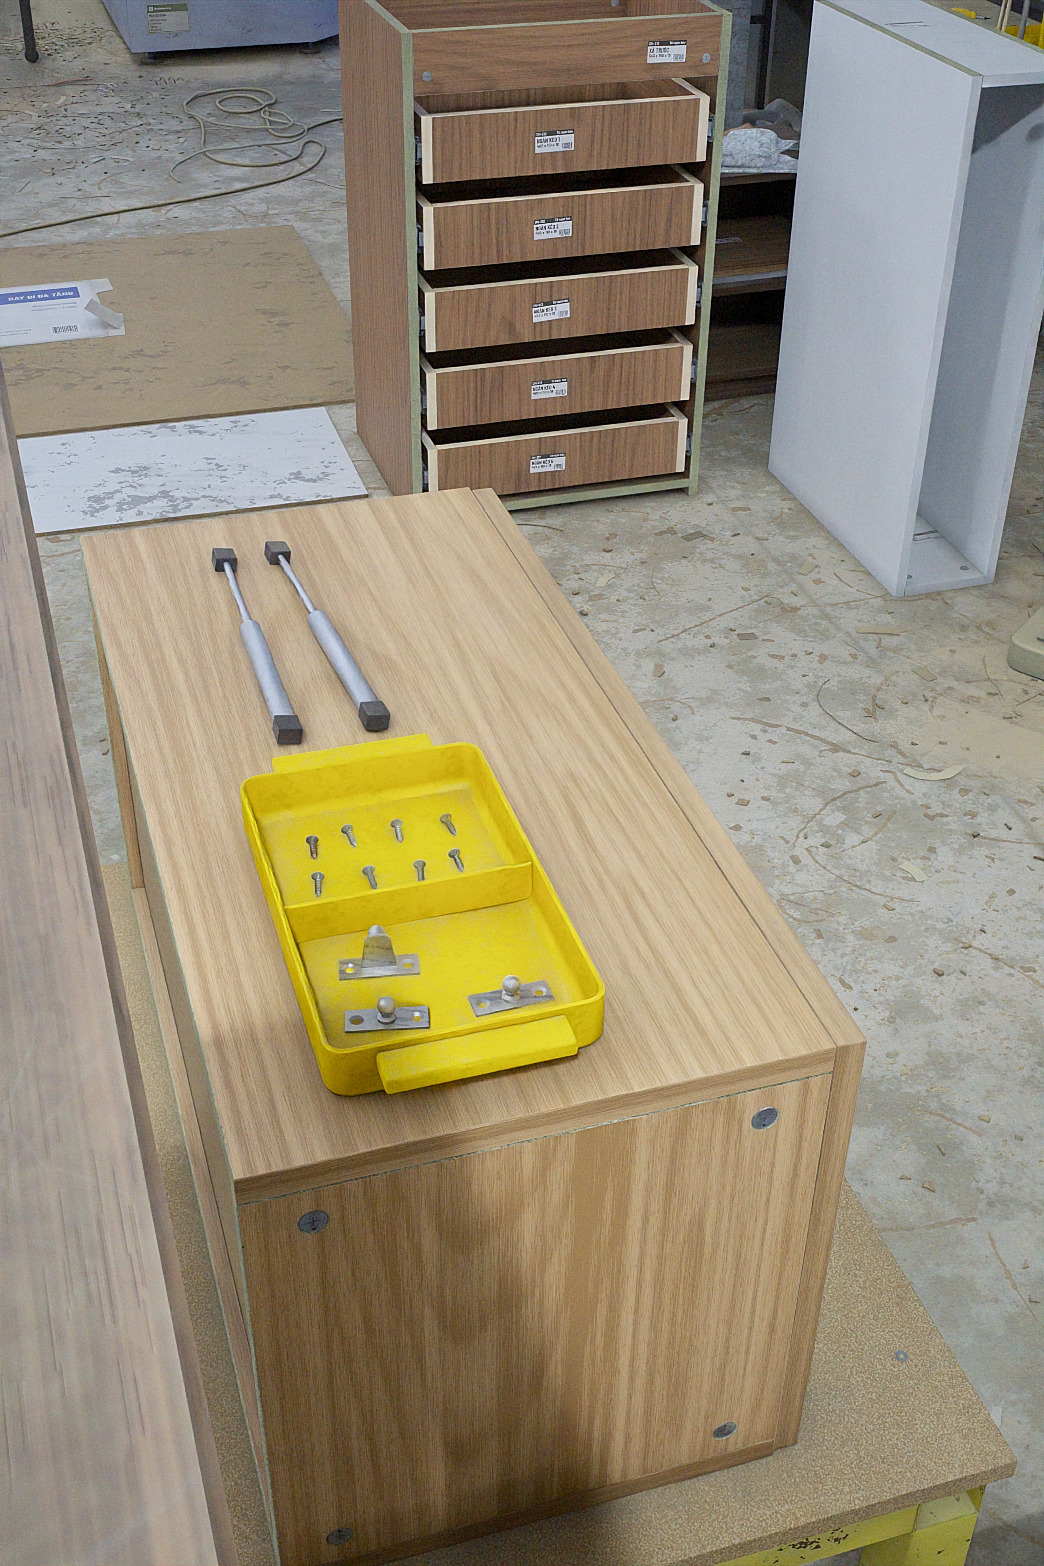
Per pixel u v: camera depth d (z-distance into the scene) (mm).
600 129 3059
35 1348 66
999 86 2934
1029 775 2744
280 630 1284
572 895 1038
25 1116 76
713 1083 922
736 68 4367
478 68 2939
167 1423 64
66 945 85
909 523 3115
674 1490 1122
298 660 1250
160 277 4505
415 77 2916
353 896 986
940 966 2374
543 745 1166
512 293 3178
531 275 3486
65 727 101
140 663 1245
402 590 1335
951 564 3267
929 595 3207
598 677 1240
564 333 3252
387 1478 1030
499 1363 1001
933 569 3251
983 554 3230
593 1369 1031
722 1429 1109
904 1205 2033
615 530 3403
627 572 3266
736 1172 969
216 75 6220
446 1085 910
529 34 2933
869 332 3125
